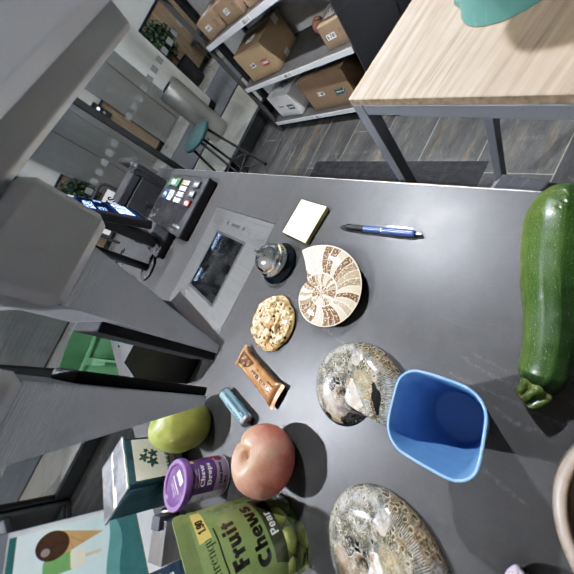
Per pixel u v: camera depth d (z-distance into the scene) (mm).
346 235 440
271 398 407
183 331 63
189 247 825
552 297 220
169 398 59
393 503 266
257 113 2834
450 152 1394
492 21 384
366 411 296
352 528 274
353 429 326
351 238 431
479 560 224
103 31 50
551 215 230
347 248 429
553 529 206
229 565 255
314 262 420
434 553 236
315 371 388
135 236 903
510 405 245
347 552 272
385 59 516
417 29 487
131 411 51
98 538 1493
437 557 234
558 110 318
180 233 827
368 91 515
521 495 222
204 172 970
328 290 394
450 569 233
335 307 381
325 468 331
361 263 402
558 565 199
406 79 461
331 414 337
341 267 393
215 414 491
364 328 363
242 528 287
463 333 288
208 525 281
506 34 367
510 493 226
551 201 234
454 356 286
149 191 1185
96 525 1544
